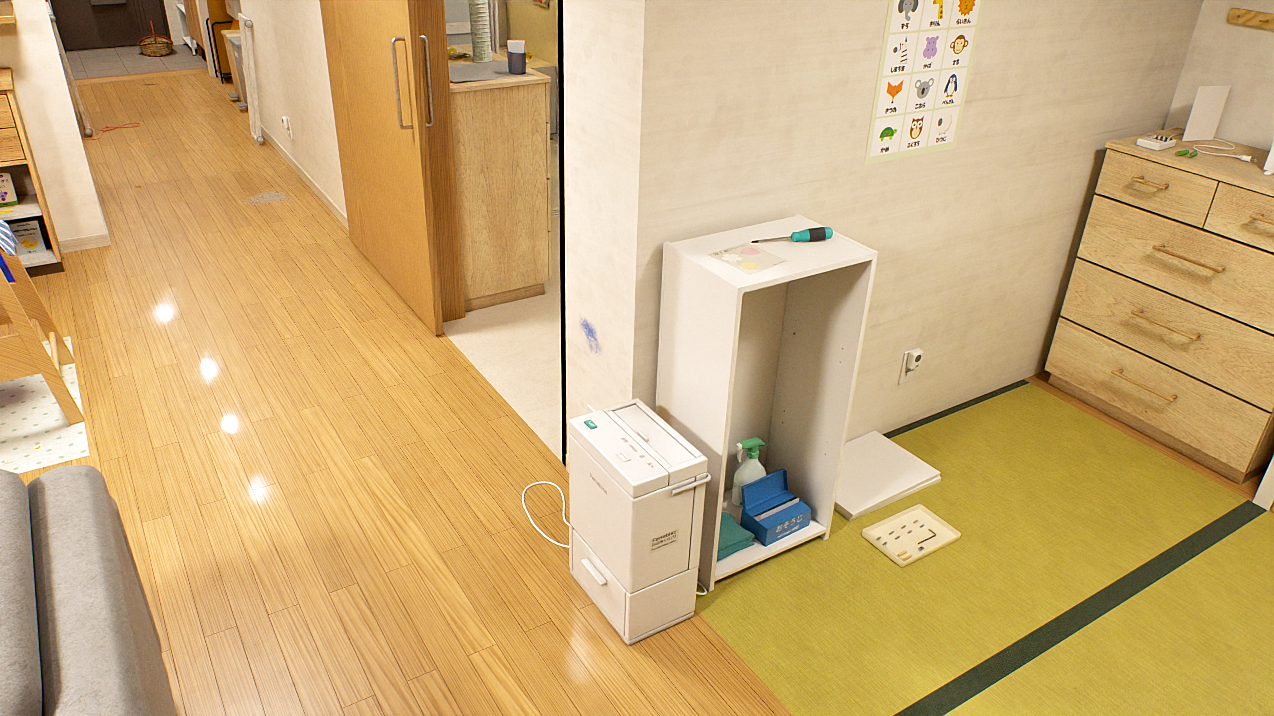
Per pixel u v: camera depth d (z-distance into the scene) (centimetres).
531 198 367.2
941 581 243.6
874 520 265.3
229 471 276.8
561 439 297.0
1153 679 215.8
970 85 252.9
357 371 331.0
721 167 217.9
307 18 425.1
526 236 373.7
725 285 198.7
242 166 532.4
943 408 318.6
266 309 372.3
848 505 266.3
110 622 131.8
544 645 220.4
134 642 132.5
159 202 477.0
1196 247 275.9
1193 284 279.4
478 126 341.5
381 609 229.0
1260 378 268.9
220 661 212.9
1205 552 256.5
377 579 238.3
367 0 328.3
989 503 273.7
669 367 227.8
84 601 134.3
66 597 134.8
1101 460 295.0
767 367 254.5
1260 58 286.1
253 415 304.0
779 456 266.1
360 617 226.5
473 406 312.8
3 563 133.8
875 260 215.5
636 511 200.5
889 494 271.4
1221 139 299.2
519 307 380.3
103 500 158.2
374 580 238.0
